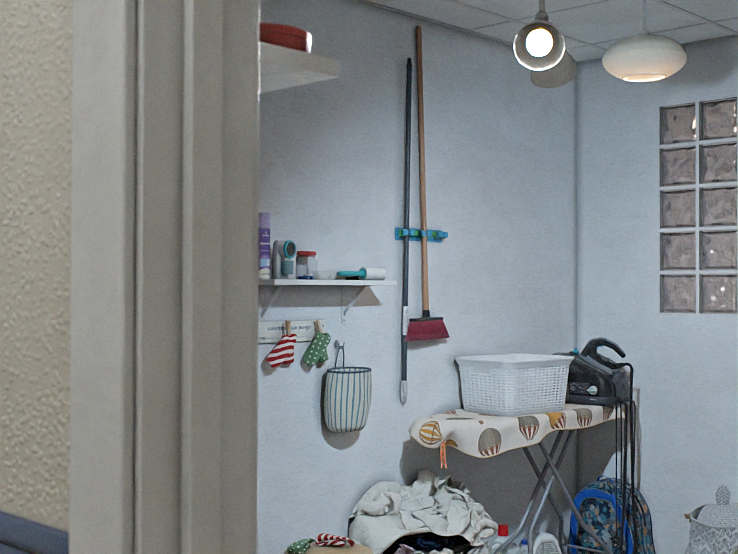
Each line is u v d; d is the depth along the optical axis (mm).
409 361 4325
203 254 744
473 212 4644
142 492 718
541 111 5035
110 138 727
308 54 1012
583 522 4762
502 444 4153
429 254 4423
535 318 4985
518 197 4892
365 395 3956
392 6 4214
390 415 4238
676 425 4859
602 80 5157
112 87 726
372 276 3927
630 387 4674
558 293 5129
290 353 3795
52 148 804
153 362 726
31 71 829
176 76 742
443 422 4047
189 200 739
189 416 736
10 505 845
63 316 790
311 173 3931
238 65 783
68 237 786
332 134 4012
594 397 4664
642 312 4989
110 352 724
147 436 722
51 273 803
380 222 4204
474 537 4103
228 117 776
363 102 4138
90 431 741
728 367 4686
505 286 4813
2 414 856
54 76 804
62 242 792
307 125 3918
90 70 746
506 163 4826
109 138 728
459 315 4566
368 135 4157
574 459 5221
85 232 748
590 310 5189
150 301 724
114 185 723
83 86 753
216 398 752
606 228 5131
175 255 740
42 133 816
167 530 733
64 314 789
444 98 4504
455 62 4560
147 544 721
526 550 4506
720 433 4708
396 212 4274
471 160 4636
